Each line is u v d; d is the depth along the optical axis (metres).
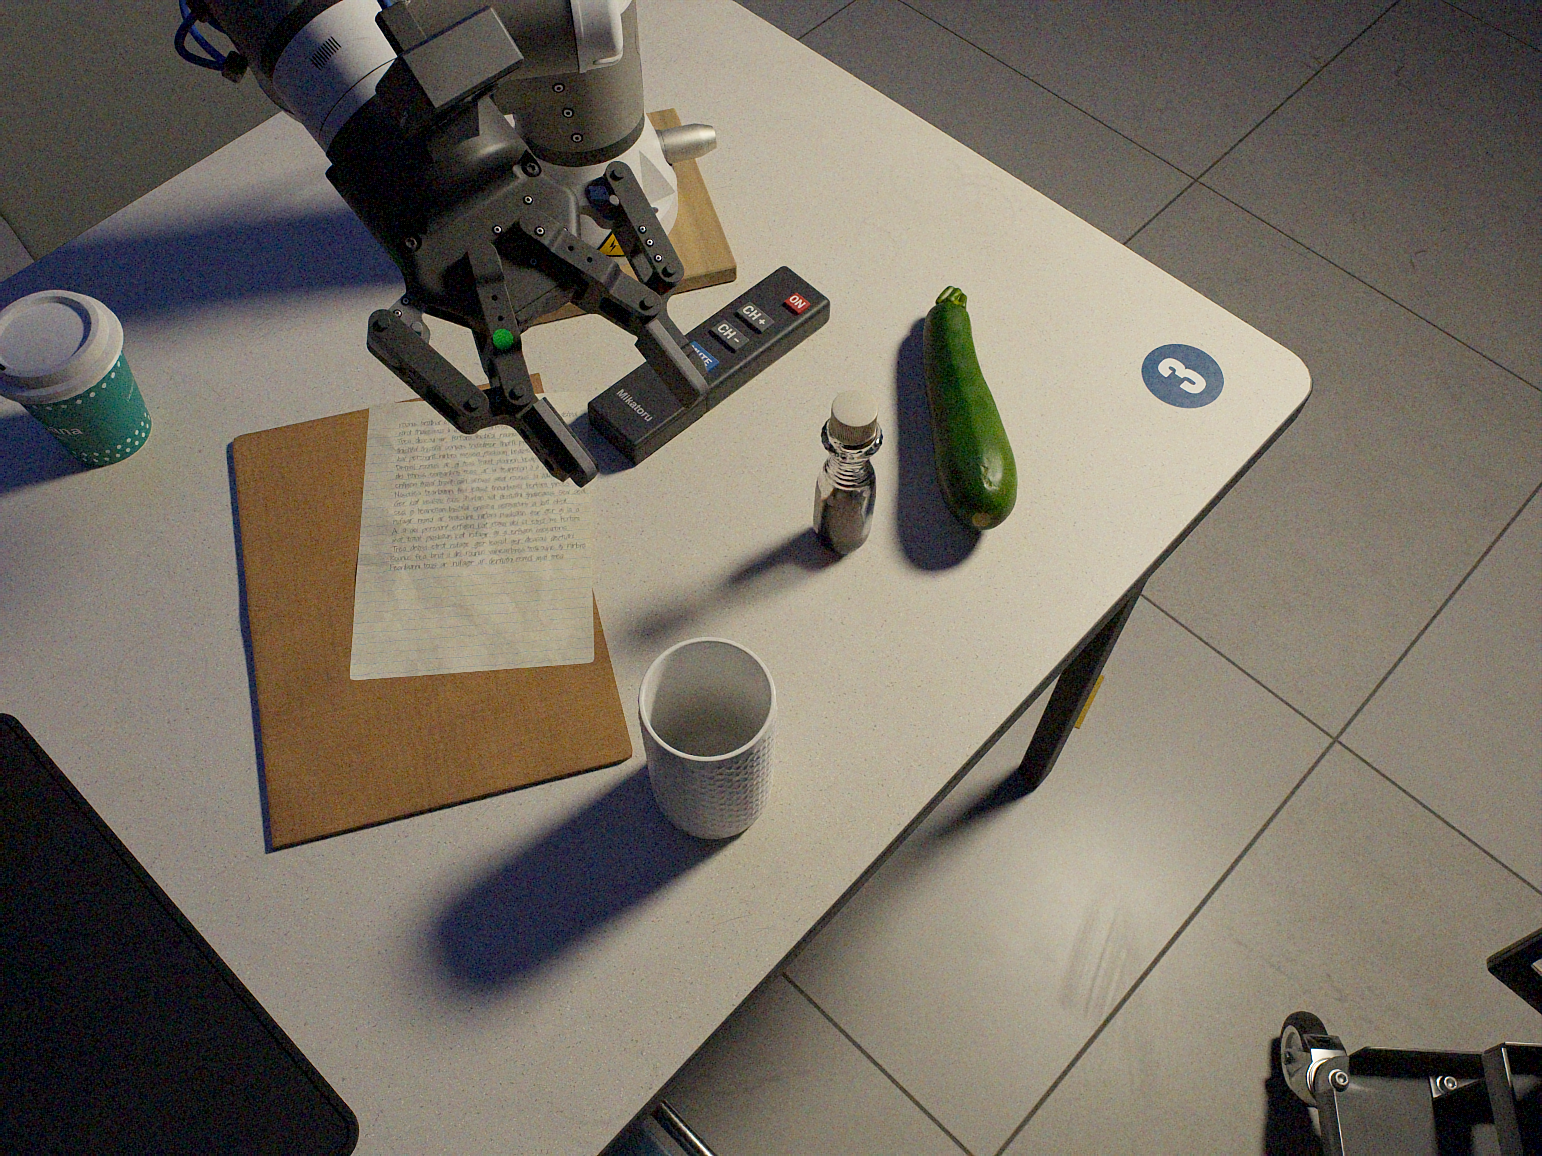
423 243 0.556
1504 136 2.144
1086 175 2.089
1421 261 2.008
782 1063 1.426
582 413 0.925
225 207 1.024
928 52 2.227
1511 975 0.904
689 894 0.762
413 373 0.548
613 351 0.957
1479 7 2.303
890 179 1.045
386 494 0.890
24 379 0.813
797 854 0.775
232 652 0.835
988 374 0.951
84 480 0.898
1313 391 1.883
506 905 0.758
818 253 1.006
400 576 0.857
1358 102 2.179
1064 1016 1.454
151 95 1.234
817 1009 1.456
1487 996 1.468
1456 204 2.067
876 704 0.822
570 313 0.968
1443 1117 1.288
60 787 0.788
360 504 0.886
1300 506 1.786
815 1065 1.426
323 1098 0.704
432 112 0.484
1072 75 2.204
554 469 0.564
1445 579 1.733
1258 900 1.519
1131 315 0.979
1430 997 1.467
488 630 0.840
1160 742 1.615
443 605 0.848
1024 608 0.857
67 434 0.866
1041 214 1.029
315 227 1.014
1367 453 1.831
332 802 0.783
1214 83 2.198
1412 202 2.068
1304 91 2.191
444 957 0.743
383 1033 0.722
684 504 0.893
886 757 0.805
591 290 0.580
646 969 0.741
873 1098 1.410
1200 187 2.079
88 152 1.216
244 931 0.749
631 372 0.918
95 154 1.222
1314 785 1.589
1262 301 1.964
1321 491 1.799
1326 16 2.286
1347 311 1.957
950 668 0.835
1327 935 1.500
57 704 0.816
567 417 0.923
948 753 0.807
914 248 1.010
